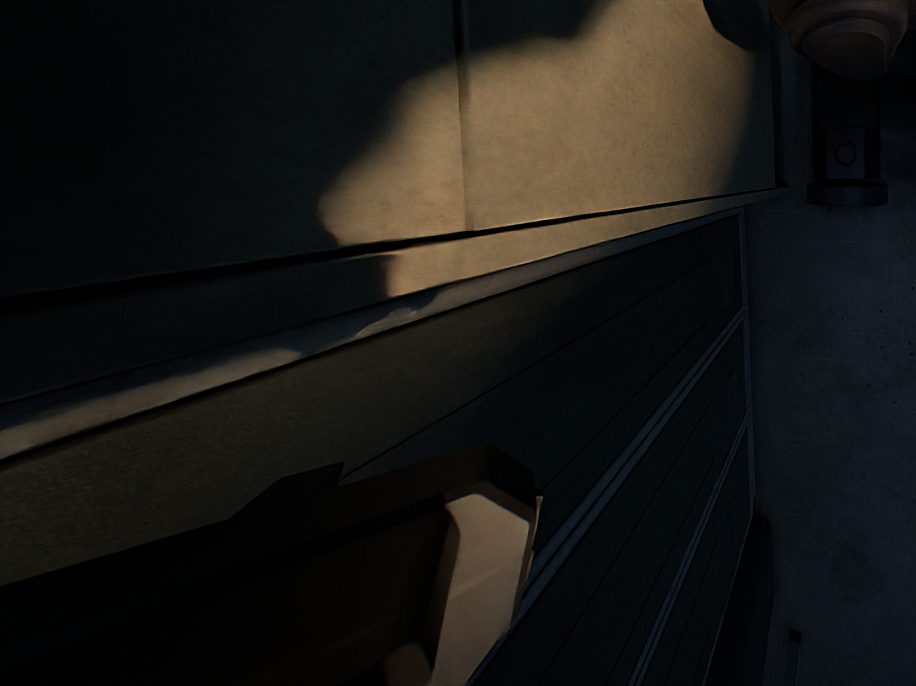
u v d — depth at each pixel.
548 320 0.291
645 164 0.252
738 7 0.489
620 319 0.379
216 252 0.081
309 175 0.095
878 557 0.823
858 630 0.837
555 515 0.291
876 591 0.826
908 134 0.624
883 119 0.632
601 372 0.350
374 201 0.108
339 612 0.055
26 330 0.062
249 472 0.146
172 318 0.075
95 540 0.116
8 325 0.060
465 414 0.226
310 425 0.162
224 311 0.081
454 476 0.085
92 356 0.067
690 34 0.333
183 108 0.077
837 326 0.830
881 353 0.809
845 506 0.837
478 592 0.079
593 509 0.333
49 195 0.064
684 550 0.502
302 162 0.094
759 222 0.866
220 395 0.140
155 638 0.051
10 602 0.053
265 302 0.087
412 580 0.061
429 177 0.122
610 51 0.218
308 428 0.162
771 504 0.877
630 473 0.390
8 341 0.060
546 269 0.291
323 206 0.097
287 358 0.157
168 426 0.129
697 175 0.338
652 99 0.264
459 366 0.224
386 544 0.068
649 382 0.428
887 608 0.821
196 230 0.078
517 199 0.154
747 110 0.516
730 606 0.694
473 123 0.137
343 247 0.101
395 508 0.074
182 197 0.077
